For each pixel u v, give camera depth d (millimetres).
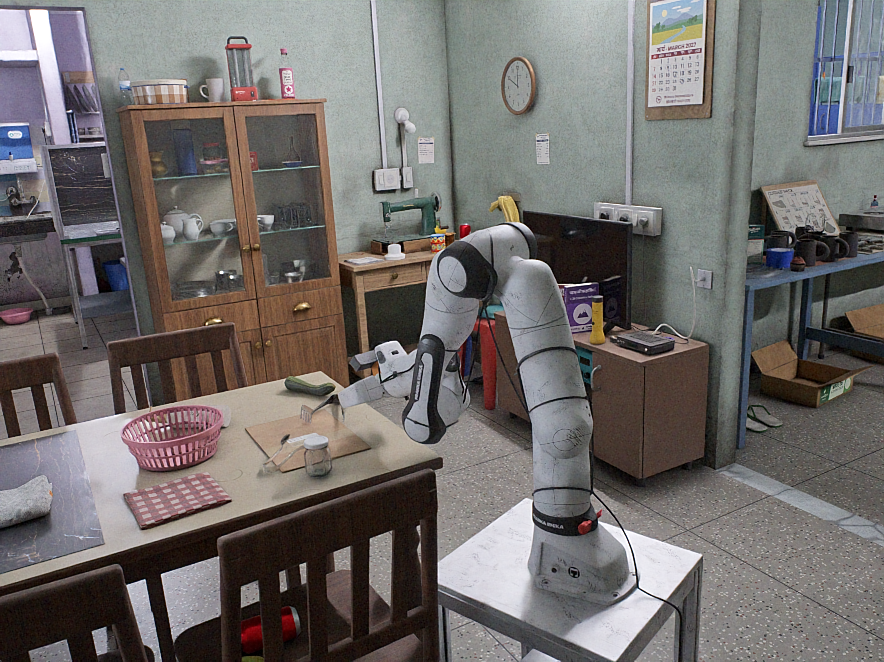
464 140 4353
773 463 3149
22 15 6323
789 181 4045
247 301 3695
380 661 1476
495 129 4060
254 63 3836
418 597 1745
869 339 4118
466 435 3600
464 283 1338
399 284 4050
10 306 6732
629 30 3077
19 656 1018
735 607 2258
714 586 2363
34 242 6726
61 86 6573
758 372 4228
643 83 3081
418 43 4256
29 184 6602
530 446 3440
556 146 3638
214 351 2370
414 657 1481
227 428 1867
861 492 2878
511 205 3992
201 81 3730
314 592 1231
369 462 1635
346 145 4173
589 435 1324
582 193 3535
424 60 4296
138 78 3587
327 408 1964
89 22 3437
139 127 3289
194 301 3568
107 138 3575
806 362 4044
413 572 1723
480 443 3502
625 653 1277
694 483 3018
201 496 1508
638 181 3205
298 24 3903
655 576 1471
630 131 3175
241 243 3619
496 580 1486
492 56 3963
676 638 1578
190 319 3576
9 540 1392
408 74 4266
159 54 3610
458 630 2224
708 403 3087
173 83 3396
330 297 3910
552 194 3732
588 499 1454
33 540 1387
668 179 3057
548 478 1427
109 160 3651
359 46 4090
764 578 2389
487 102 4080
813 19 3866
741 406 3237
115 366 2234
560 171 3646
